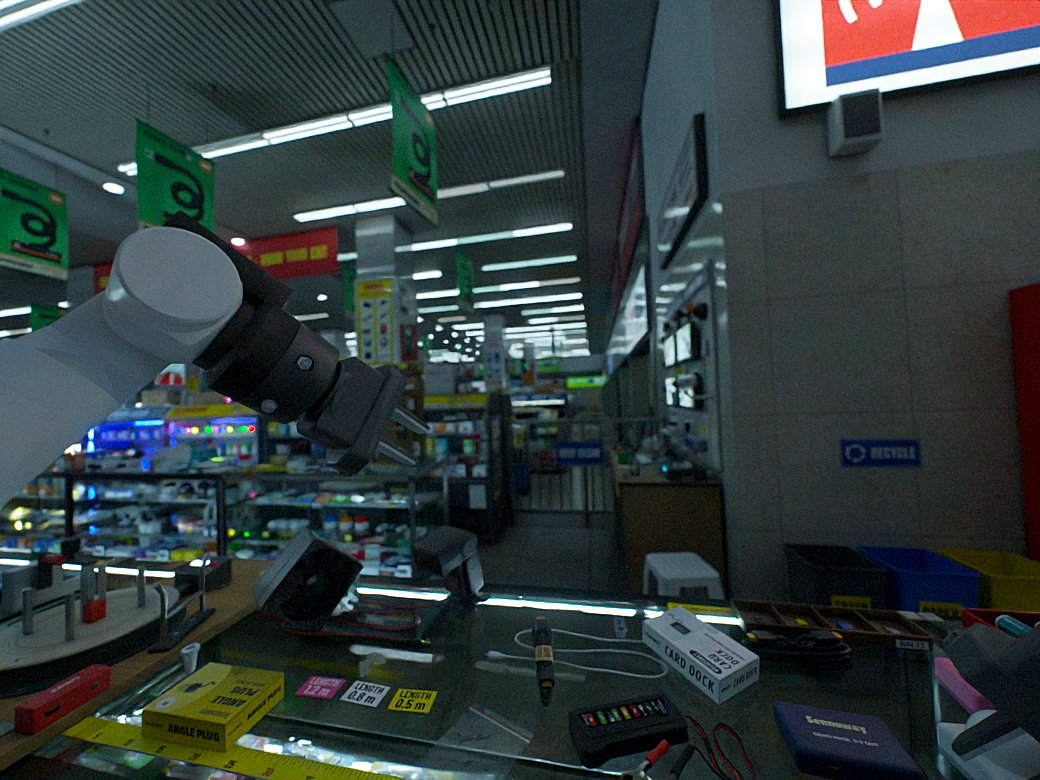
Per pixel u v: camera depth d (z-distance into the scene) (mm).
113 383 280
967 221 1820
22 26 3458
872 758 371
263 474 2258
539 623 609
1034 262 1762
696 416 2686
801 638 553
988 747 264
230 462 2618
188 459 2647
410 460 429
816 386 1944
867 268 1906
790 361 1972
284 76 4088
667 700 458
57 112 4454
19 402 213
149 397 4694
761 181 2018
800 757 384
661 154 3583
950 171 1838
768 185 2010
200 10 3385
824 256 1948
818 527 1930
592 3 3402
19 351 219
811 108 1936
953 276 1828
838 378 1924
